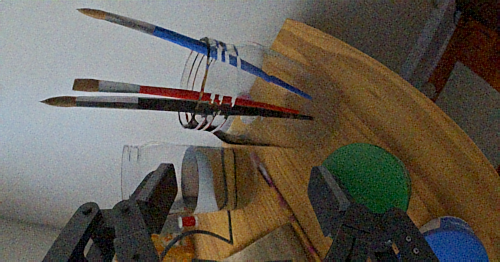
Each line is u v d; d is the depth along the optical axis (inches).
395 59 16.93
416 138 4.10
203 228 16.08
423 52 16.84
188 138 13.98
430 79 21.35
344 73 6.32
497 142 10.67
